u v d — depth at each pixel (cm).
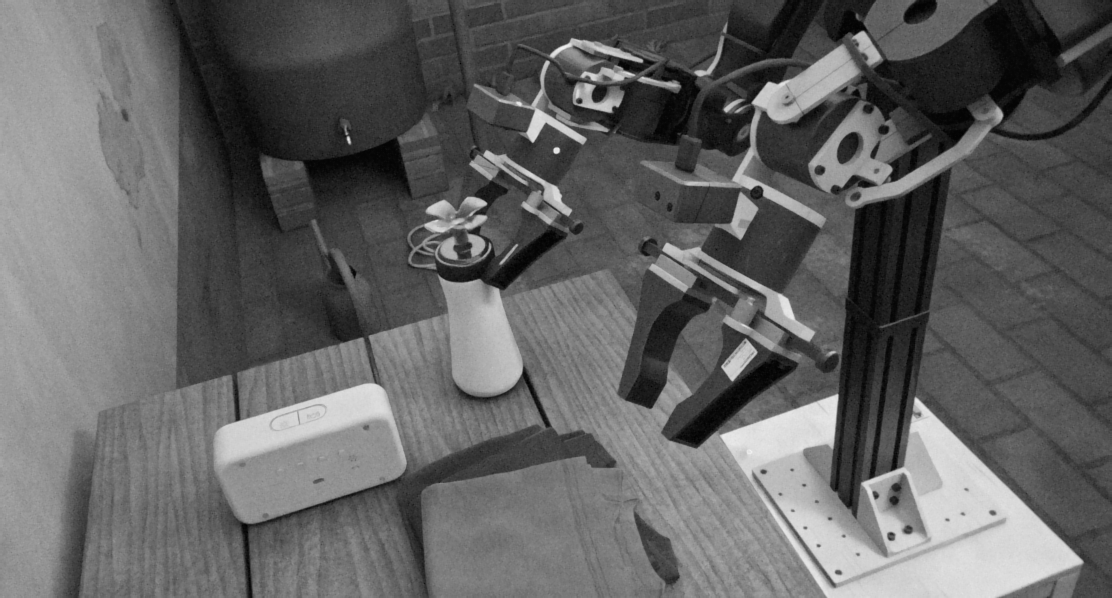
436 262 87.0
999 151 273.6
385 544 82.0
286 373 102.1
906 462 115.9
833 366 51.0
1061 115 285.4
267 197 303.6
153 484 91.2
